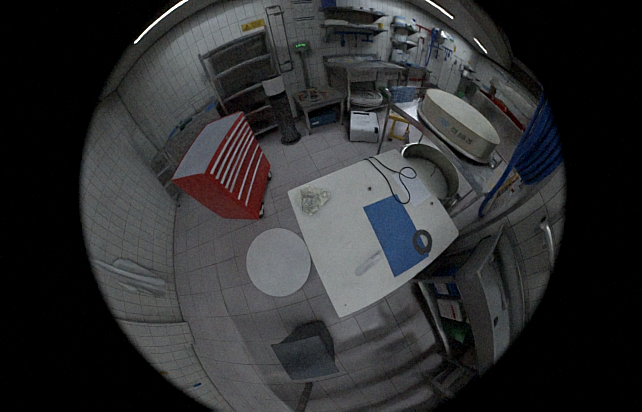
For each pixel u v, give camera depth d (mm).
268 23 900
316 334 602
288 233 1319
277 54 1319
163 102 936
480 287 246
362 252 619
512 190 529
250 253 1238
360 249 627
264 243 1284
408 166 838
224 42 867
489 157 476
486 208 1045
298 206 773
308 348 500
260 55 1175
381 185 787
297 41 1277
